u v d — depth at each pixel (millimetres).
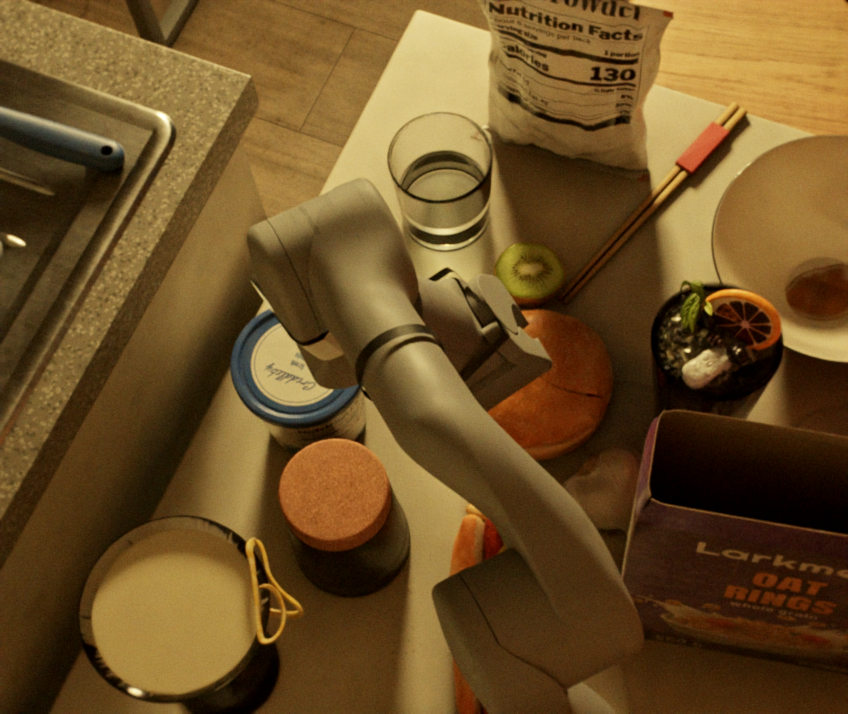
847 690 1079
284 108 2182
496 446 659
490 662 636
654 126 1276
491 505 652
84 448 1068
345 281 745
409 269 763
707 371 1007
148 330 1101
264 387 1077
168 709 1099
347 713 1091
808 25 1657
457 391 680
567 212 1247
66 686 1110
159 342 1128
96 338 1034
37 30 1141
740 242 1165
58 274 1053
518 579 648
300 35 2232
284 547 1144
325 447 1044
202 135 1096
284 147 2155
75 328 1038
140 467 1179
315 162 2142
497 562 661
